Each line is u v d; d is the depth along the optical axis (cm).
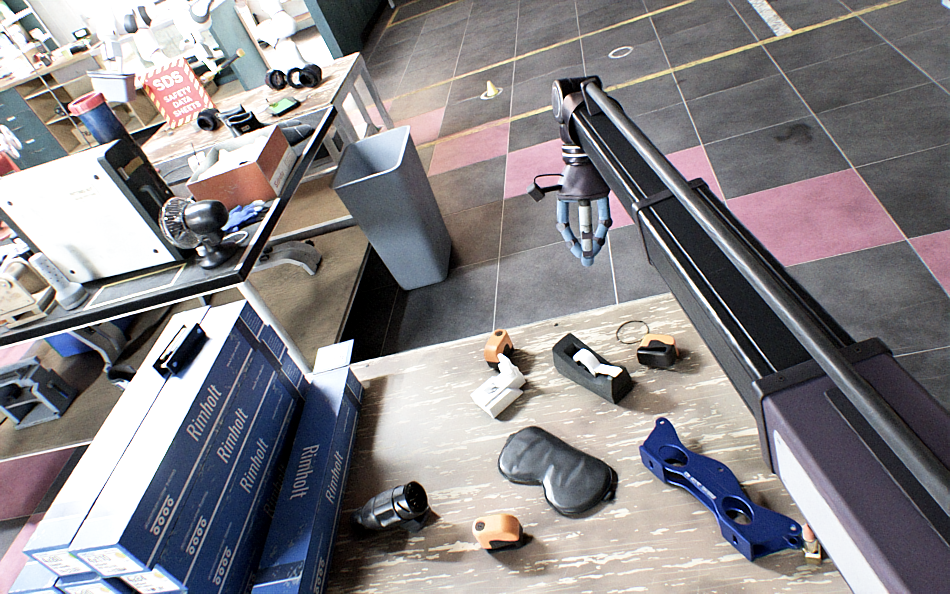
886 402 43.0
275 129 257.2
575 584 94.1
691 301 61.0
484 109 448.3
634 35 457.8
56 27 878.7
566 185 107.1
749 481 97.0
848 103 305.9
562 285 275.5
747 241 60.6
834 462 41.1
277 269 333.2
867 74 319.1
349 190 275.6
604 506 101.9
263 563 106.2
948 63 302.9
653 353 117.3
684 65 394.8
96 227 224.4
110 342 307.1
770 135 307.7
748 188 282.8
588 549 97.4
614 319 132.8
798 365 47.2
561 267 285.1
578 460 108.5
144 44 390.8
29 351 401.1
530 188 105.4
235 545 108.9
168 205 225.5
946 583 34.2
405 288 310.5
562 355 122.0
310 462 120.2
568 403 120.1
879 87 307.2
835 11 381.5
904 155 264.5
